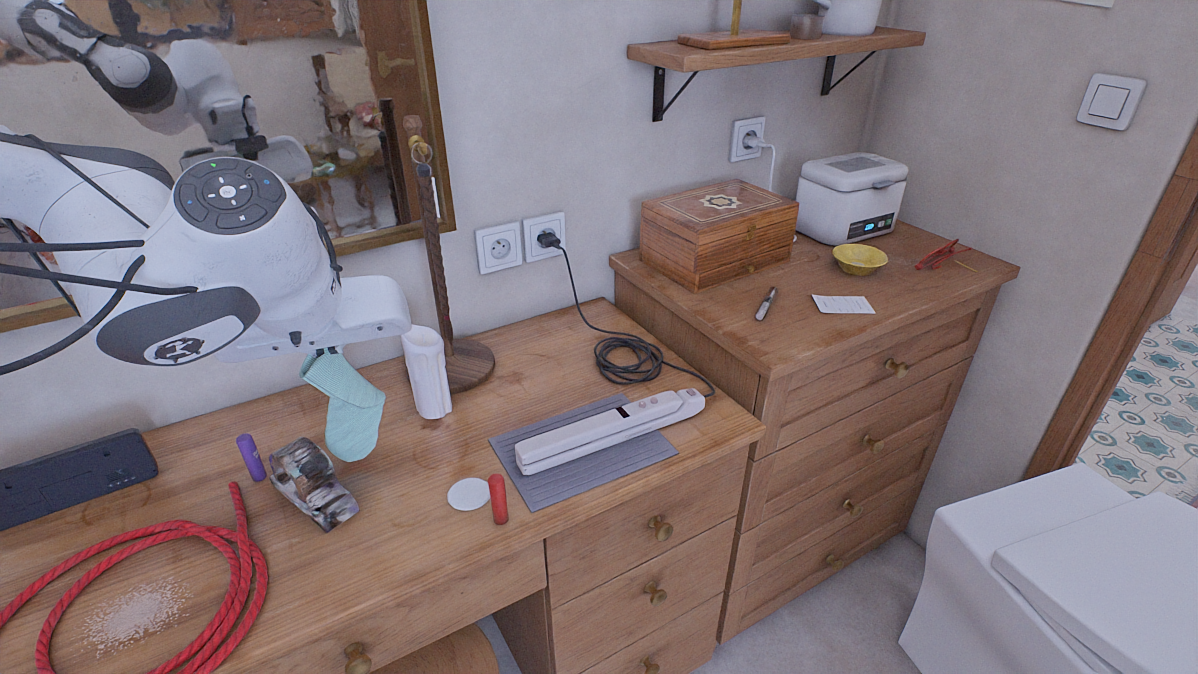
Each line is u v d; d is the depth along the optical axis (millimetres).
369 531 779
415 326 923
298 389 1028
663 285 1128
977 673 1214
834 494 1263
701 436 921
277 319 540
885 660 1406
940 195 1348
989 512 1155
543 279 1191
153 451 904
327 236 577
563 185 1116
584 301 1269
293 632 664
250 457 827
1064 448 1277
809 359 948
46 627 654
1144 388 2237
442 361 923
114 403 904
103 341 438
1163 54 956
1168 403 2162
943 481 1551
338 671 746
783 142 1341
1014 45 1137
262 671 684
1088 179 1097
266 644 652
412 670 943
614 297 1305
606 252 1238
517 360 1092
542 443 846
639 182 1198
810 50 1047
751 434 929
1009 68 1156
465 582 787
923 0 1257
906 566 1617
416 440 920
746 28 1155
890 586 1568
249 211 434
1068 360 1214
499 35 937
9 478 756
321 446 911
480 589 809
